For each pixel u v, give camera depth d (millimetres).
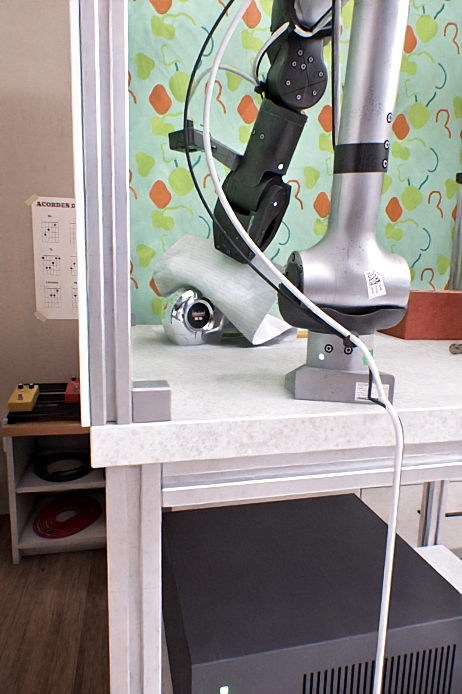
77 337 1660
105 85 305
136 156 904
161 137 909
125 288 323
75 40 290
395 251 1074
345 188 403
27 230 1567
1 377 1630
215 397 420
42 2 1463
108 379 338
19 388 1425
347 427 385
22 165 1530
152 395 342
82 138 302
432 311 825
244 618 631
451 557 1133
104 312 329
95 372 328
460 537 1422
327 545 805
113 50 296
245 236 403
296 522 877
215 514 899
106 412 341
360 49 370
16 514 1404
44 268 1596
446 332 836
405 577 725
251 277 683
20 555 1447
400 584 708
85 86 296
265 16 918
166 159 919
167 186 928
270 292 667
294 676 591
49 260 1595
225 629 610
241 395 429
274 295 664
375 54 366
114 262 319
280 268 675
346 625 623
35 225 1568
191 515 893
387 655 623
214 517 888
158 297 961
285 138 595
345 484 406
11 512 1399
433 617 641
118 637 379
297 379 415
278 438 372
